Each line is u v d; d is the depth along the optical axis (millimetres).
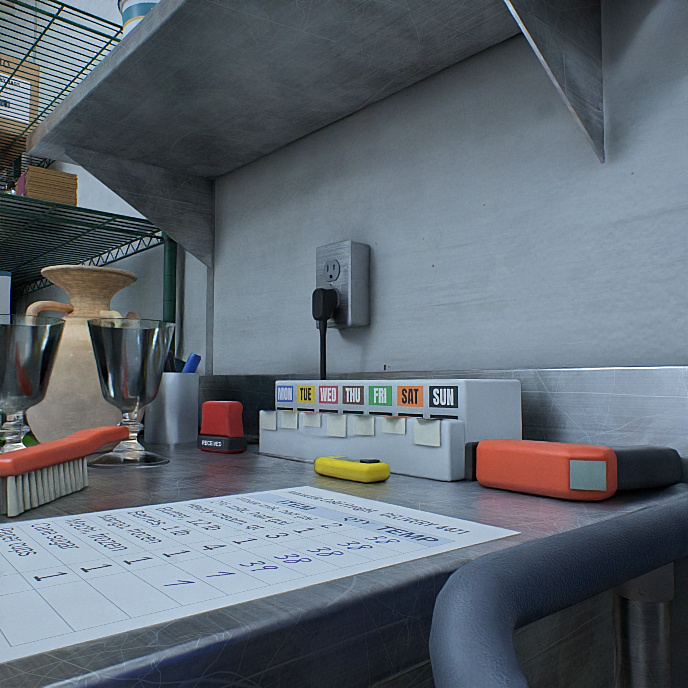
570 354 632
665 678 496
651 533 293
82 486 489
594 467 430
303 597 242
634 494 470
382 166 847
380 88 811
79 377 727
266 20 660
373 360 844
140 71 767
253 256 1074
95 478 548
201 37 692
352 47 713
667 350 563
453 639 197
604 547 265
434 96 783
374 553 303
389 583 260
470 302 728
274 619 220
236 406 753
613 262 603
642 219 584
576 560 249
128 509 409
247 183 1098
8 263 1661
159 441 871
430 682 353
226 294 1135
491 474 484
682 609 544
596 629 485
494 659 189
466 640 194
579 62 580
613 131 609
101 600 237
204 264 1160
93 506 422
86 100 846
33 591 247
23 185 1231
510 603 213
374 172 858
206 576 266
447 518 382
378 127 856
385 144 844
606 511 406
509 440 492
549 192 658
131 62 746
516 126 691
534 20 529
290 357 983
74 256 1567
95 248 1469
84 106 864
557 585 236
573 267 634
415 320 790
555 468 441
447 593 214
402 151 820
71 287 777
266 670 215
